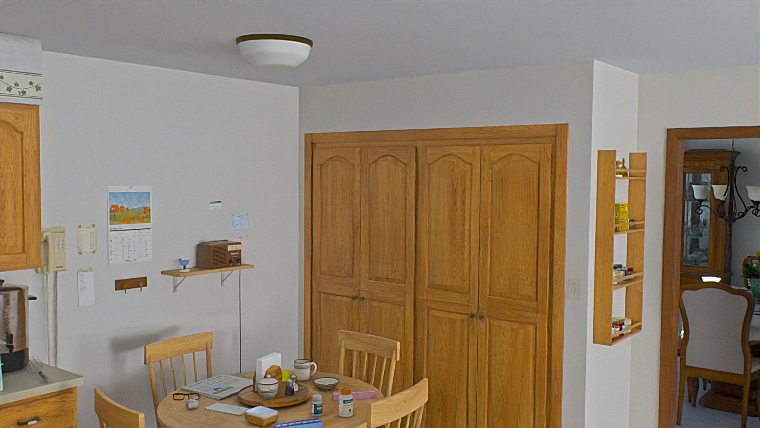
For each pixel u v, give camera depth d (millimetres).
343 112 4838
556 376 3927
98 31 3135
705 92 4061
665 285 4220
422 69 4160
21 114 3262
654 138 4244
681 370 5327
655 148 4243
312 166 5036
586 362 3836
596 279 3864
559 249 3889
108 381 4016
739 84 3952
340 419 3142
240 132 4687
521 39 3215
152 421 4251
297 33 3127
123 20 2901
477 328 4222
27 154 3289
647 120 4266
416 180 4482
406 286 4534
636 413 4370
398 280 4578
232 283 4686
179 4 2612
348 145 4821
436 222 4377
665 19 2785
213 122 4512
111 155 3973
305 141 5050
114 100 3974
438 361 4404
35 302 3675
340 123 4858
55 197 3734
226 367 4675
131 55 3772
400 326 4578
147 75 4130
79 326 3867
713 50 3458
